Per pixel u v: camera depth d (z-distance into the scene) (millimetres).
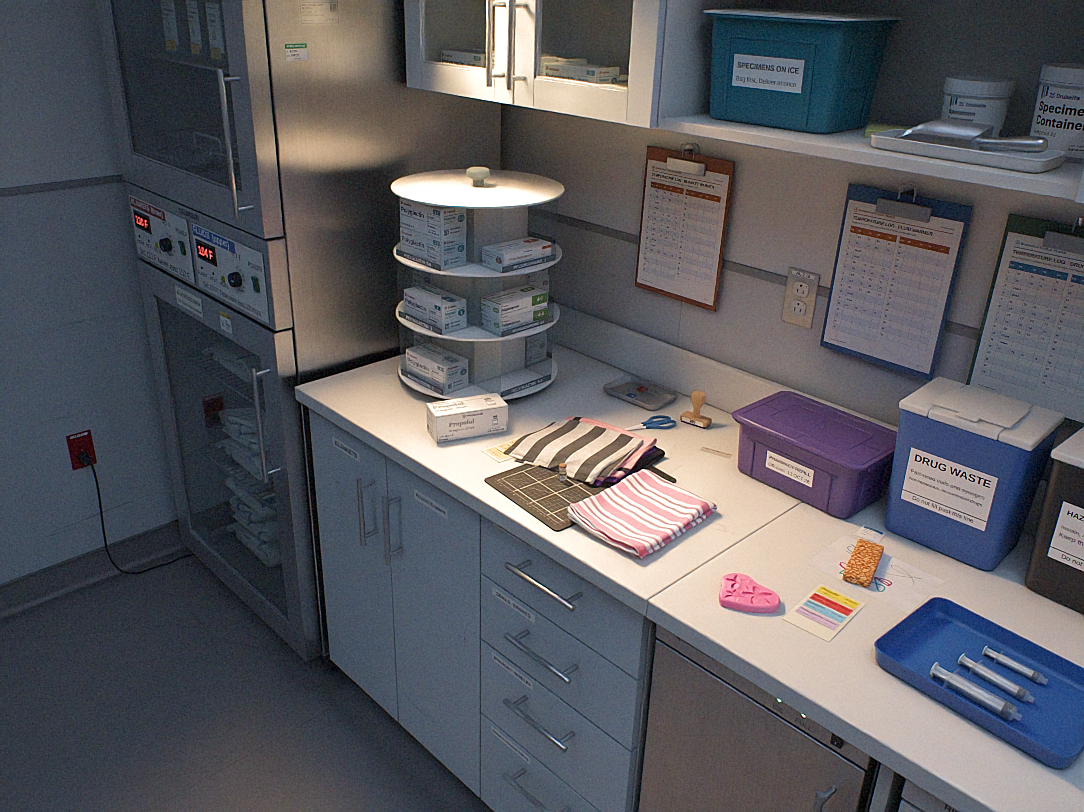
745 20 1503
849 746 1271
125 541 2944
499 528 1715
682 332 2113
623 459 1769
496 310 1943
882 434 1696
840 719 1212
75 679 2514
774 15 1452
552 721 1764
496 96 1853
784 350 1925
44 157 2432
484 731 1965
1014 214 1527
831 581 1481
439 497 1839
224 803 2158
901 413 1530
